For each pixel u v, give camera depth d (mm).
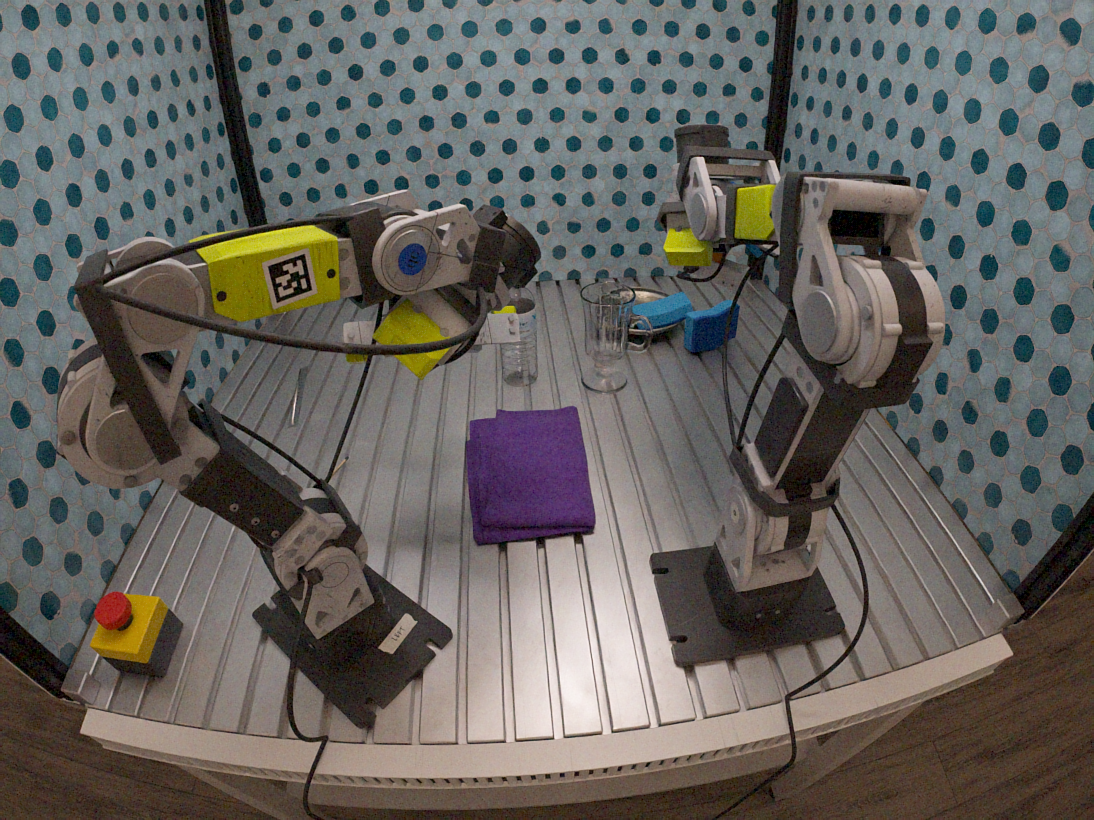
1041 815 734
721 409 744
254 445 701
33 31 331
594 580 525
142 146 578
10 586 345
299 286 277
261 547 376
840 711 391
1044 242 393
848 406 282
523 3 768
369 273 306
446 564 544
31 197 387
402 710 413
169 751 356
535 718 409
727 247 515
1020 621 419
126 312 207
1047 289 399
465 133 906
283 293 272
